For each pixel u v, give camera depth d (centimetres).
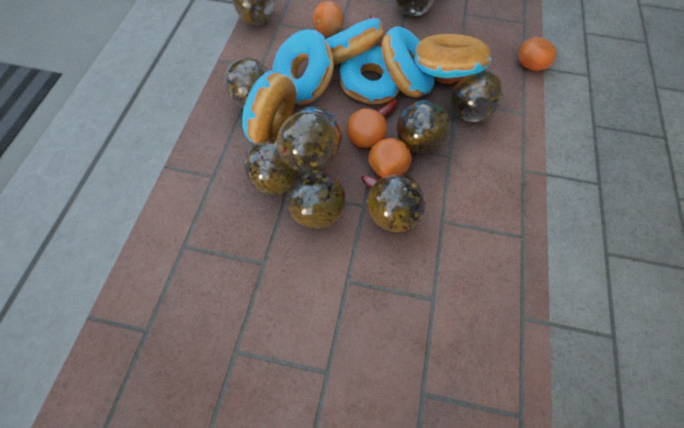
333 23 55.7
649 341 40.4
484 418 36.9
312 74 48.3
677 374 39.0
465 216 46.5
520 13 63.4
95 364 38.3
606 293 42.6
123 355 38.7
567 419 37.0
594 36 61.3
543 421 36.8
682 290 42.9
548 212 47.0
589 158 50.7
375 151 46.3
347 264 43.5
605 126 53.2
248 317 40.6
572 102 55.0
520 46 59.9
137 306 40.9
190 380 37.8
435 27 61.4
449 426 36.5
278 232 45.1
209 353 39.0
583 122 53.4
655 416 37.2
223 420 36.3
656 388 38.3
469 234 45.5
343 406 37.1
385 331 40.3
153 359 38.6
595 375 38.8
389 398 37.5
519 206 47.3
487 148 51.1
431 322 40.8
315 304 41.4
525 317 41.2
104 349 38.9
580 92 55.9
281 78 43.3
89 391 37.2
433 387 38.0
